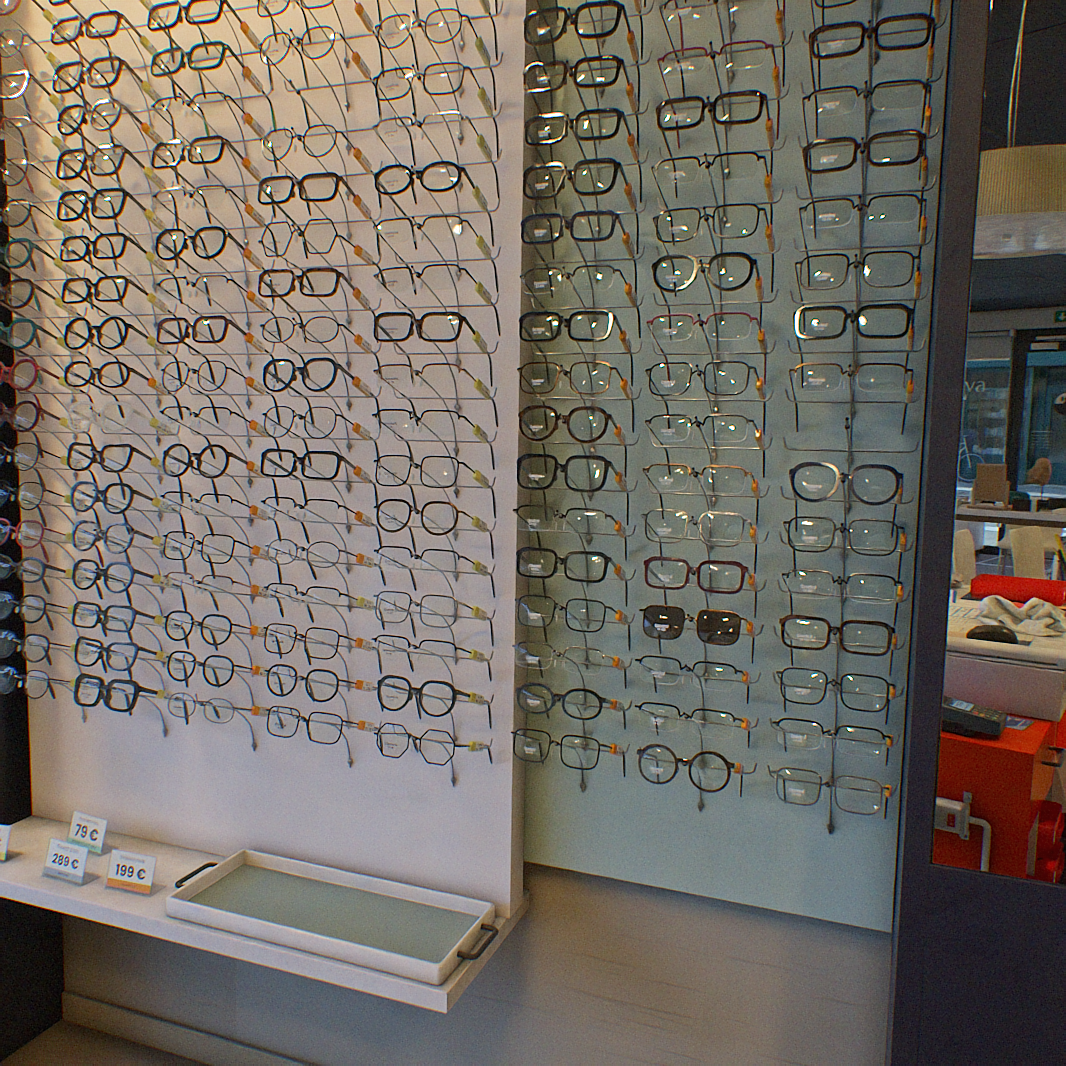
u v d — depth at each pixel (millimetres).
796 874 1355
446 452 1431
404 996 1299
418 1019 1665
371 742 1528
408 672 1491
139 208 1593
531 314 1282
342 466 1499
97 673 1726
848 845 1325
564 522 1431
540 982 1571
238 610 1599
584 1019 1548
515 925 1578
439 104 1382
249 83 1493
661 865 1427
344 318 1472
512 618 1417
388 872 1540
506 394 1387
